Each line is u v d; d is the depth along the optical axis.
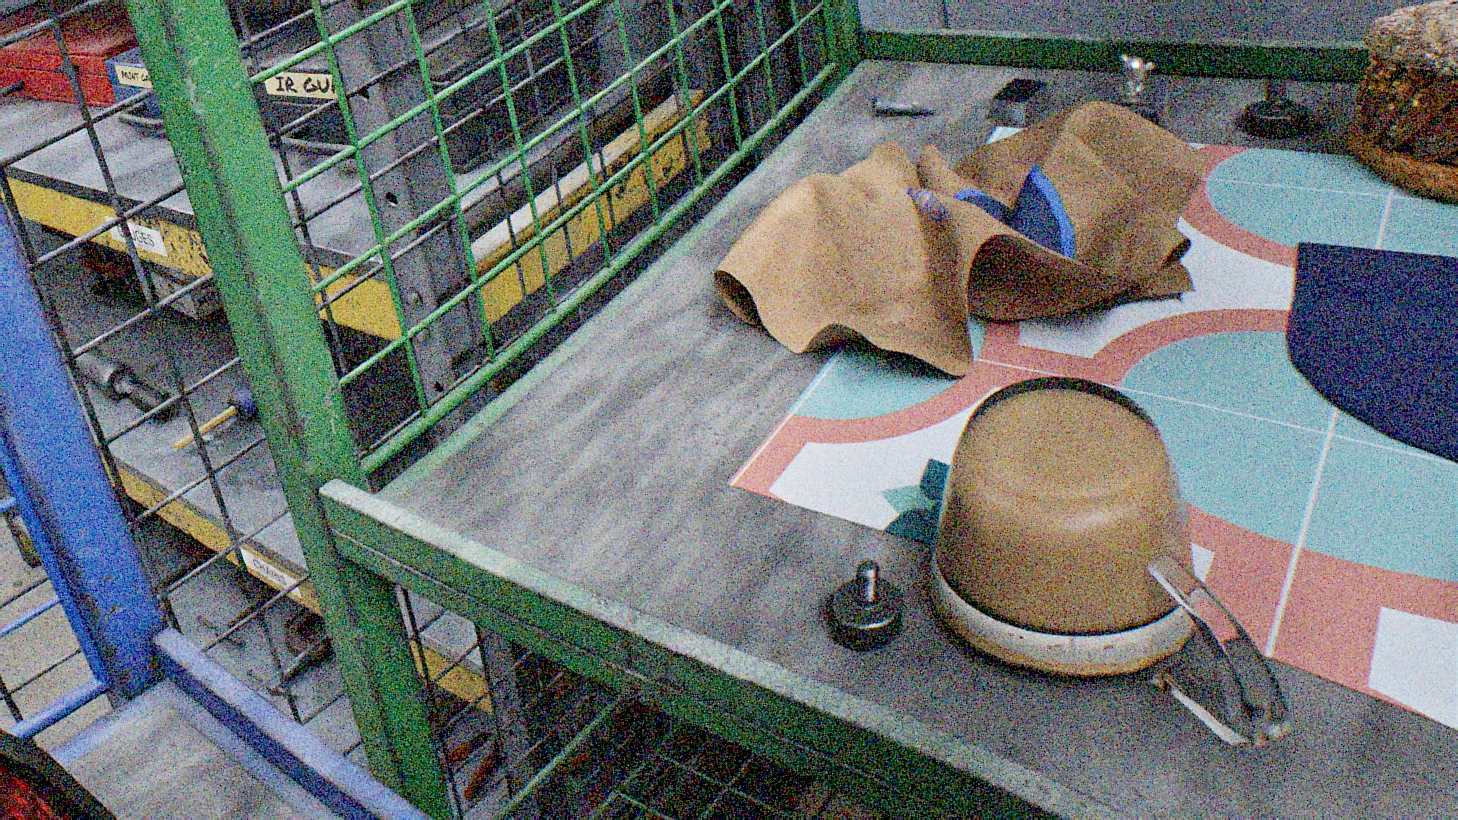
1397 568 0.260
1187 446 0.319
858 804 0.862
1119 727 0.248
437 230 0.668
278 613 1.586
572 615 0.368
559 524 0.437
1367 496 0.280
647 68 0.979
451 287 0.780
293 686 1.433
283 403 0.482
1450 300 0.331
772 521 0.387
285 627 1.525
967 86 0.635
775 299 0.495
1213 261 0.393
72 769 0.394
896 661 0.300
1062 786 0.226
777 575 0.360
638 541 0.409
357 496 0.473
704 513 0.408
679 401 0.481
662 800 1.055
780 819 1.052
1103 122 0.433
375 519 0.456
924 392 0.410
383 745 0.536
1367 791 0.220
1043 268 0.396
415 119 0.753
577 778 1.118
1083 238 0.411
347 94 0.629
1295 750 0.230
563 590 0.376
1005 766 0.236
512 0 0.693
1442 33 0.365
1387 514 0.274
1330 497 0.283
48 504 0.405
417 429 0.534
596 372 0.527
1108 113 0.432
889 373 0.432
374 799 0.317
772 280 0.495
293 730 0.358
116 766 0.389
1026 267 0.407
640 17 1.019
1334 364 0.322
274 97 1.070
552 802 0.914
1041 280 0.401
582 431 0.489
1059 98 0.572
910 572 0.331
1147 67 0.469
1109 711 0.253
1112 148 0.434
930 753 0.249
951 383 0.407
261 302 0.468
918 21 0.775
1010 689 0.271
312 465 0.487
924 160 0.537
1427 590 0.253
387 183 0.770
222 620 1.610
